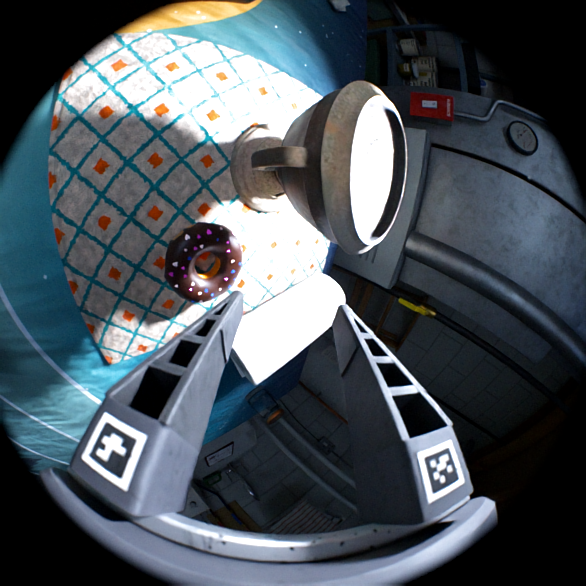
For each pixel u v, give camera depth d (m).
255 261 0.277
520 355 0.461
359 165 0.103
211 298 0.210
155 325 0.202
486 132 0.154
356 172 0.104
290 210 0.275
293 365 0.588
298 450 1.109
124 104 0.061
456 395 0.862
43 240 0.065
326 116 0.073
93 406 0.151
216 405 0.389
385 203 0.160
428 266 0.438
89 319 0.130
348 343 0.073
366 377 0.053
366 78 0.434
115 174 0.098
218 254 0.194
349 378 0.066
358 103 0.065
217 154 0.159
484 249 0.290
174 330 0.226
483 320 0.328
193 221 0.183
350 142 0.076
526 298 0.184
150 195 0.135
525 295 0.187
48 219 0.062
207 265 0.223
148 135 0.099
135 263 0.155
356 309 1.431
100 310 0.138
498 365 0.598
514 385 0.476
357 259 0.540
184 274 0.171
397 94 0.277
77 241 0.096
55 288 0.089
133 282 0.161
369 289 1.185
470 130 0.189
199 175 0.160
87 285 0.119
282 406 1.453
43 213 0.055
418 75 0.285
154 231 0.156
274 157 0.086
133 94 0.060
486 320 0.320
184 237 0.157
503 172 0.169
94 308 0.132
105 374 0.163
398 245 0.428
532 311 0.168
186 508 0.478
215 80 0.099
